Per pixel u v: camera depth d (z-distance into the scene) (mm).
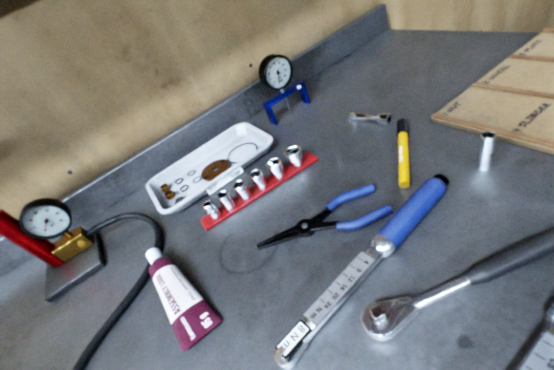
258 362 283
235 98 624
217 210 440
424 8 822
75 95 497
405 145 410
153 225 474
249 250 386
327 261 336
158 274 367
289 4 619
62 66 472
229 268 376
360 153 450
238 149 574
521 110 390
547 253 257
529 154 348
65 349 371
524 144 355
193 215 478
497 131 373
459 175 360
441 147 403
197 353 310
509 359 224
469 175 355
